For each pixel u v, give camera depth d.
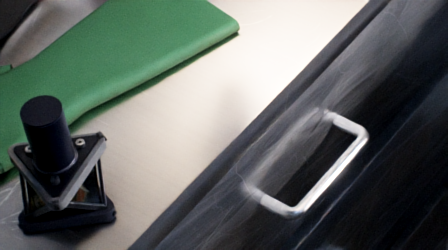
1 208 0.998
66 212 0.972
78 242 0.966
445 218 1.594
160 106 1.061
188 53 1.089
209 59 1.095
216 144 1.023
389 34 1.225
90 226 0.976
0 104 1.048
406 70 1.296
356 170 1.313
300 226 1.268
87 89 1.054
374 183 1.349
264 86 1.065
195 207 1.043
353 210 1.330
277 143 1.120
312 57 1.084
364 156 1.325
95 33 1.107
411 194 1.456
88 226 0.976
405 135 1.367
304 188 1.206
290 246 1.251
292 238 1.258
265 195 1.140
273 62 1.084
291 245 1.252
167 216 0.986
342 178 1.307
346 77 1.183
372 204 1.368
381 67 1.241
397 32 1.239
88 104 1.054
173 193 0.991
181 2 1.130
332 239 1.315
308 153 1.182
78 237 0.969
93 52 1.088
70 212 0.972
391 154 1.355
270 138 1.105
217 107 1.053
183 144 1.027
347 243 1.354
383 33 1.212
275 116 1.069
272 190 1.150
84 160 0.954
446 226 1.610
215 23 1.106
